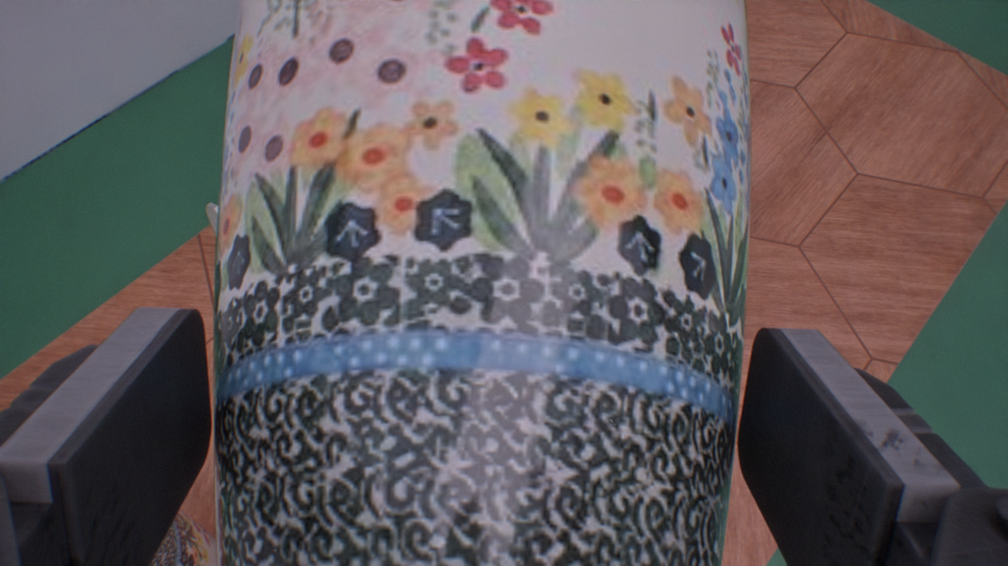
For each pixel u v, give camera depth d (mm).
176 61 641
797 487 95
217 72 649
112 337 95
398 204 97
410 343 92
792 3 733
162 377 94
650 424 96
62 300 536
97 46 578
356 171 100
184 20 624
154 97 631
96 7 560
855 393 91
